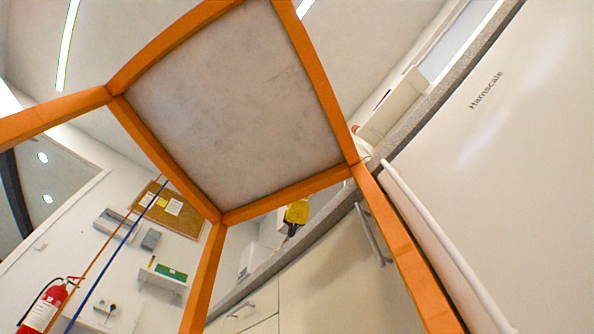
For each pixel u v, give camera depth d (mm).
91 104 284
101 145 1909
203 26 316
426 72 1422
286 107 414
